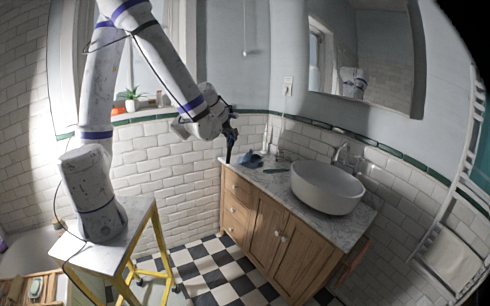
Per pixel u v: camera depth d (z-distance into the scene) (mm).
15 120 525
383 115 530
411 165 447
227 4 728
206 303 1042
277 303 1004
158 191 1174
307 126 995
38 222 828
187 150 1133
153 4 685
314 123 930
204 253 1440
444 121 225
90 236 478
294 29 768
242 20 827
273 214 902
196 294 1104
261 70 1080
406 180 485
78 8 439
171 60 414
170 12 711
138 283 1089
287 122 1136
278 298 1038
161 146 1044
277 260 924
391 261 574
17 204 699
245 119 1215
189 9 668
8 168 594
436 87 204
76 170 391
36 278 498
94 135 514
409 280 441
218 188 1399
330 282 1010
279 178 963
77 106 713
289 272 852
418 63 237
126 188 1058
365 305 705
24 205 732
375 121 583
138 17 306
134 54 802
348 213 605
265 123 1229
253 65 1037
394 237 567
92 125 503
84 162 398
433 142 311
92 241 488
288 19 759
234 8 759
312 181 872
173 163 1131
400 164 504
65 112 676
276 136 1279
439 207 314
